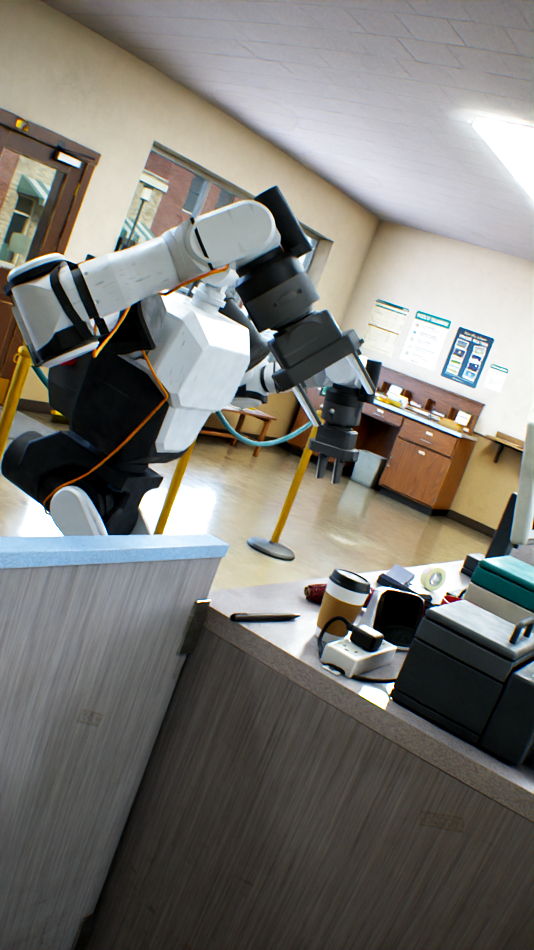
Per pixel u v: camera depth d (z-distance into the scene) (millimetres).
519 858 978
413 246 9866
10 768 1022
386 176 7665
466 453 9226
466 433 9281
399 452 9264
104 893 1338
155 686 1221
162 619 1169
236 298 8880
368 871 1087
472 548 8075
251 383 1952
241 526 5699
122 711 1177
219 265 997
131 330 1307
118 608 1079
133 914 1303
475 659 1067
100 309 1005
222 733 1225
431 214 8664
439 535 8131
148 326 1293
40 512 4419
